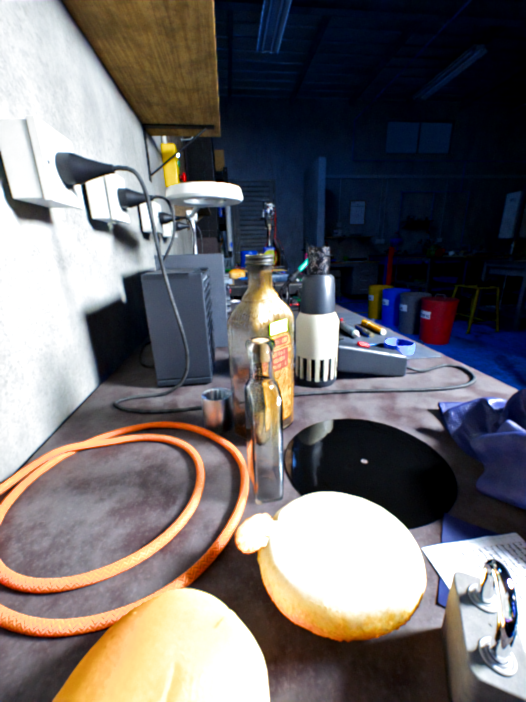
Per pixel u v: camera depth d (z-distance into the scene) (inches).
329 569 6.99
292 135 219.22
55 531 10.18
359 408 17.49
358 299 242.96
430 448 13.78
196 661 5.27
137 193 22.99
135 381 22.10
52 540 9.86
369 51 165.75
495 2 126.16
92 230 22.96
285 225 237.52
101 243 24.47
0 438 12.80
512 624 4.93
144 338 34.77
